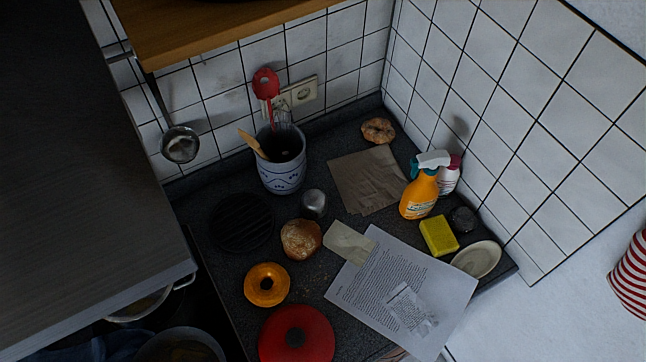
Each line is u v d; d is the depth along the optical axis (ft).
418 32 3.271
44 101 1.483
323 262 3.423
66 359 3.004
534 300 3.444
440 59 3.178
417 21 3.226
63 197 1.326
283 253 3.461
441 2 2.914
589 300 2.897
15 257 1.255
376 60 3.813
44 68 1.585
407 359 5.699
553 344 3.469
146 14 1.763
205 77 2.990
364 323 3.180
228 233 3.550
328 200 3.713
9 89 1.456
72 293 1.243
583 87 2.248
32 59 1.591
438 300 3.255
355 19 3.304
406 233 3.555
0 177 1.321
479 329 4.511
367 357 3.059
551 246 2.974
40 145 1.368
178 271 1.344
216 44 1.734
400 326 3.167
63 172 1.350
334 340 3.084
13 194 1.310
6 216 1.287
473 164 3.365
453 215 3.519
